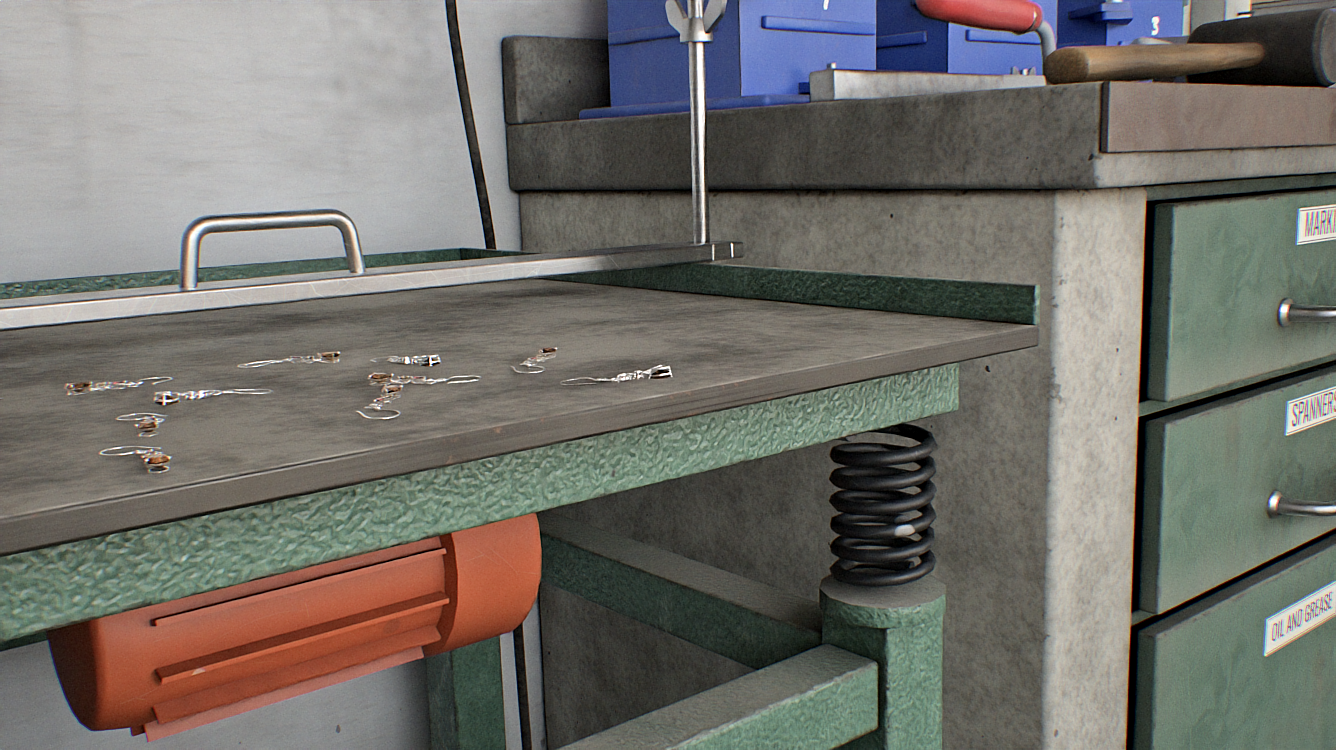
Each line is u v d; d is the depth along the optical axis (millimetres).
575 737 1232
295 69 1031
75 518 365
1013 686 814
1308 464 969
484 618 752
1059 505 775
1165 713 863
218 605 638
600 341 662
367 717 1145
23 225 913
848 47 1077
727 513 1010
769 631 757
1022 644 804
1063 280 750
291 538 458
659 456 569
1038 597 789
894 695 686
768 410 611
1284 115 834
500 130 1164
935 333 654
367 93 1075
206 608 634
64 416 499
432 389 534
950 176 785
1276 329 906
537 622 1258
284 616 670
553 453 530
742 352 610
